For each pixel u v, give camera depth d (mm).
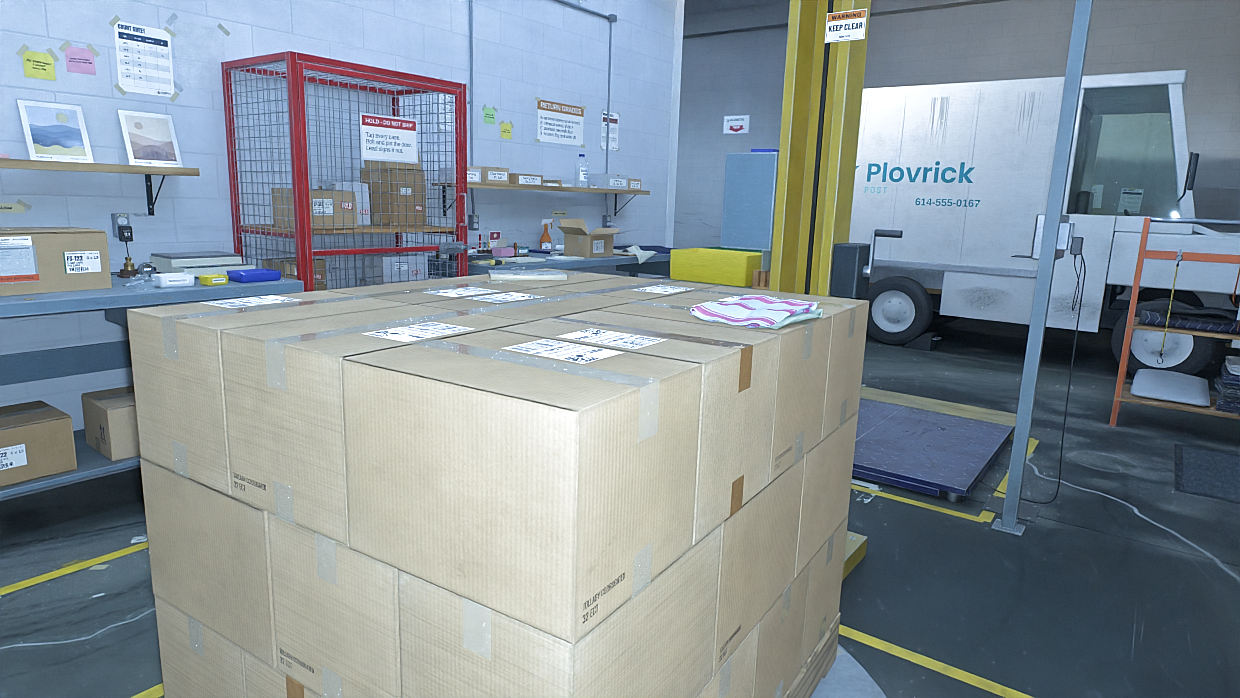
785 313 1377
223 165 3462
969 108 6230
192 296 2727
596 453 825
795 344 1359
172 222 3321
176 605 1372
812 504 1596
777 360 1289
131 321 1310
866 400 4629
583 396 842
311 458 1068
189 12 3256
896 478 3384
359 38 3928
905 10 9825
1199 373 6150
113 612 2219
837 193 2431
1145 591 2549
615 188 5543
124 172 2949
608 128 5688
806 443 1499
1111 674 2083
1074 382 5668
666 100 6293
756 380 1216
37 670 1946
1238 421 4731
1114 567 2715
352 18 3879
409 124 3539
